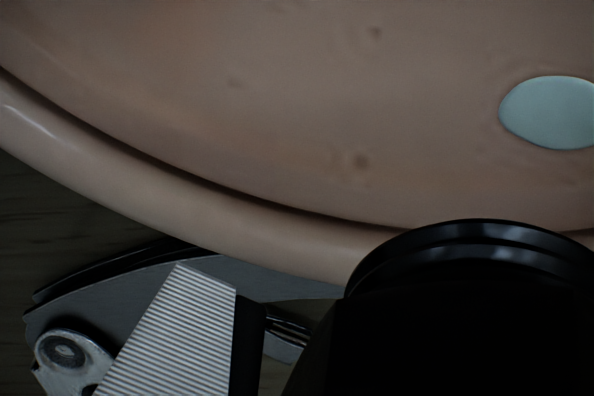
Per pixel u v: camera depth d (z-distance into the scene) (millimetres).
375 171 133
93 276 266
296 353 263
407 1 121
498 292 72
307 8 124
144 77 133
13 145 138
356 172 133
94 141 138
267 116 132
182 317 75
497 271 76
